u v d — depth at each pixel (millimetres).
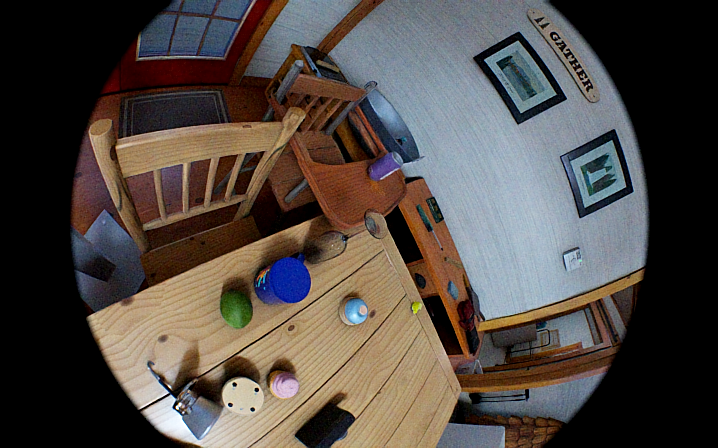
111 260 515
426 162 1348
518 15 621
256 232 734
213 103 1177
